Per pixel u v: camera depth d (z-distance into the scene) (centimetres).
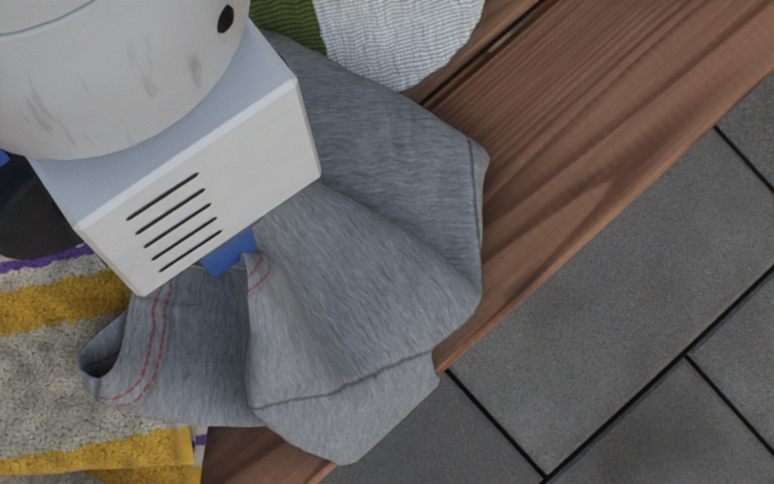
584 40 54.4
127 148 25.7
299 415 47.4
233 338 48.9
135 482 50.3
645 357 138.0
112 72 21.4
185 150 25.6
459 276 50.6
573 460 136.7
